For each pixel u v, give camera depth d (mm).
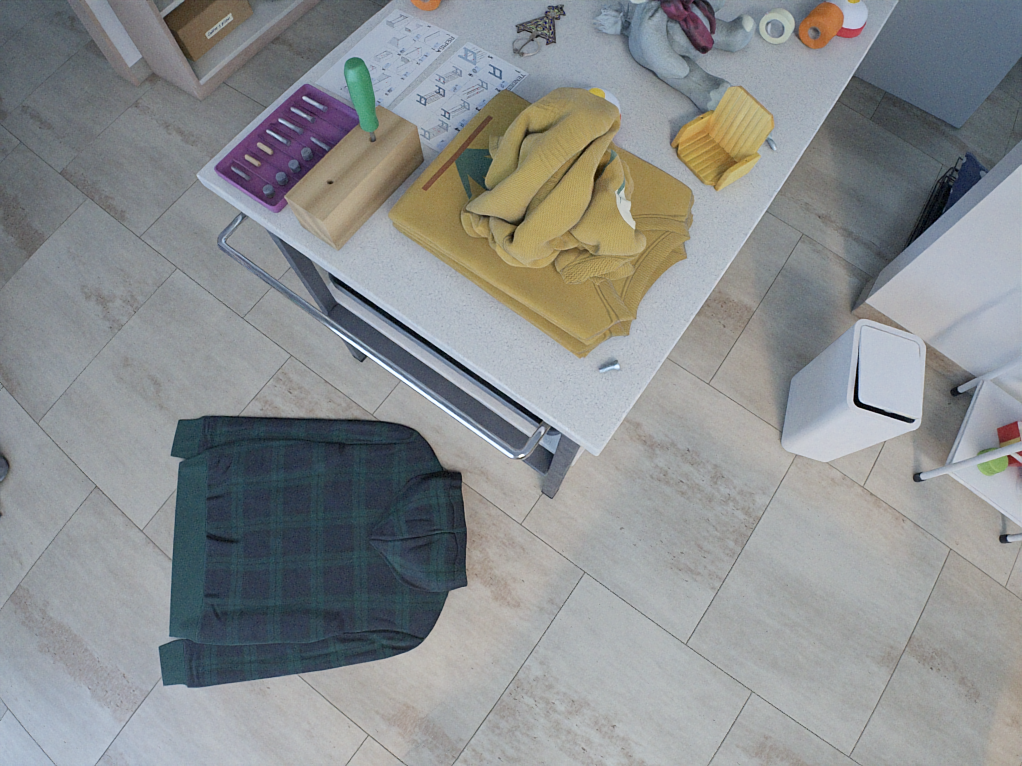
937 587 1365
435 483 1401
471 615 1350
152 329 1575
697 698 1293
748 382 1533
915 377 1154
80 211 1704
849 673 1305
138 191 1724
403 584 1363
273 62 1889
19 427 1484
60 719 1254
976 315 1310
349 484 1434
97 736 1246
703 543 1403
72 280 1626
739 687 1300
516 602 1359
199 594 1352
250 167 823
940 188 1683
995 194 1047
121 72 1840
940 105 1798
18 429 1482
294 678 1302
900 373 1156
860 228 1689
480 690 1299
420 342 1179
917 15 1588
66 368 1538
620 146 838
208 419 1482
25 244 1670
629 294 729
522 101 810
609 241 651
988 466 1297
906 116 1839
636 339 743
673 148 838
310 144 835
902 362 1169
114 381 1527
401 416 1499
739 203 809
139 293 1611
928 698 1282
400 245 784
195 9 1676
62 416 1494
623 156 783
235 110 1822
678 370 1542
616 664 1317
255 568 1369
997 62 1553
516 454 739
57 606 1339
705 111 846
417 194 760
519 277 726
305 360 1547
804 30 893
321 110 856
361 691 1296
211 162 830
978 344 1374
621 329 738
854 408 1144
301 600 1348
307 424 1478
